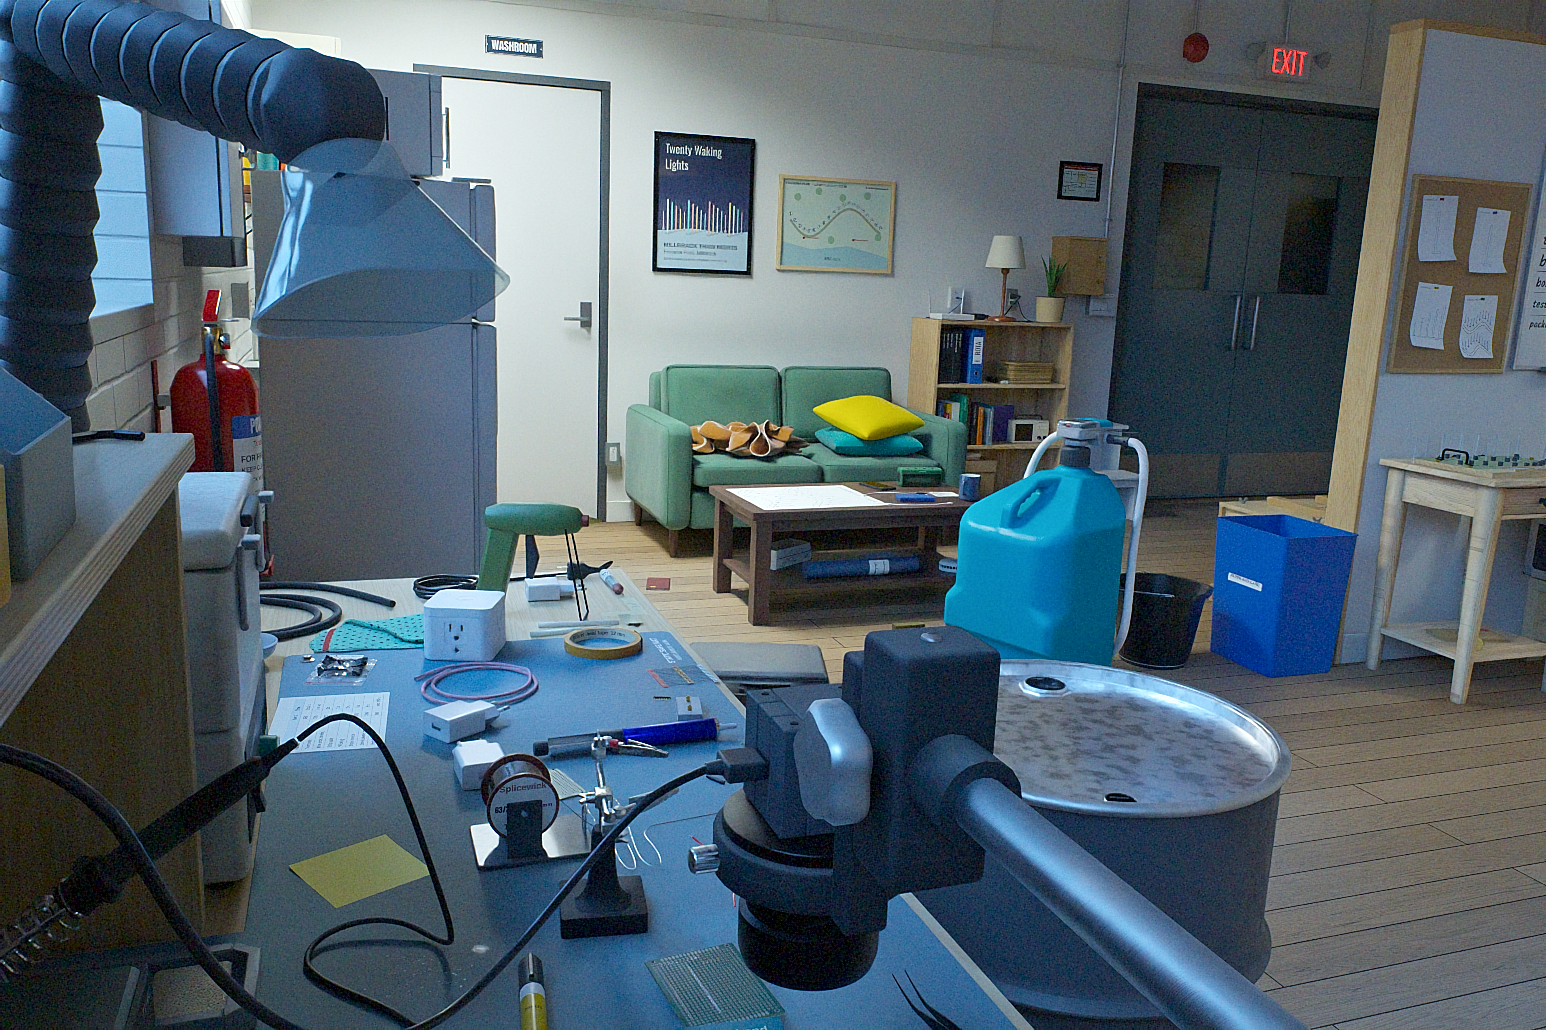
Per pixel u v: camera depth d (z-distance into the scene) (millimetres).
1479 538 3657
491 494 3337
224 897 833
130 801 754
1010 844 363
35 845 741
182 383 2084
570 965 764
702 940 799
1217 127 6798
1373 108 7013
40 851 742
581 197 5607
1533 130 3940
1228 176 6889
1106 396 6797
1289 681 3913
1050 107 6316
